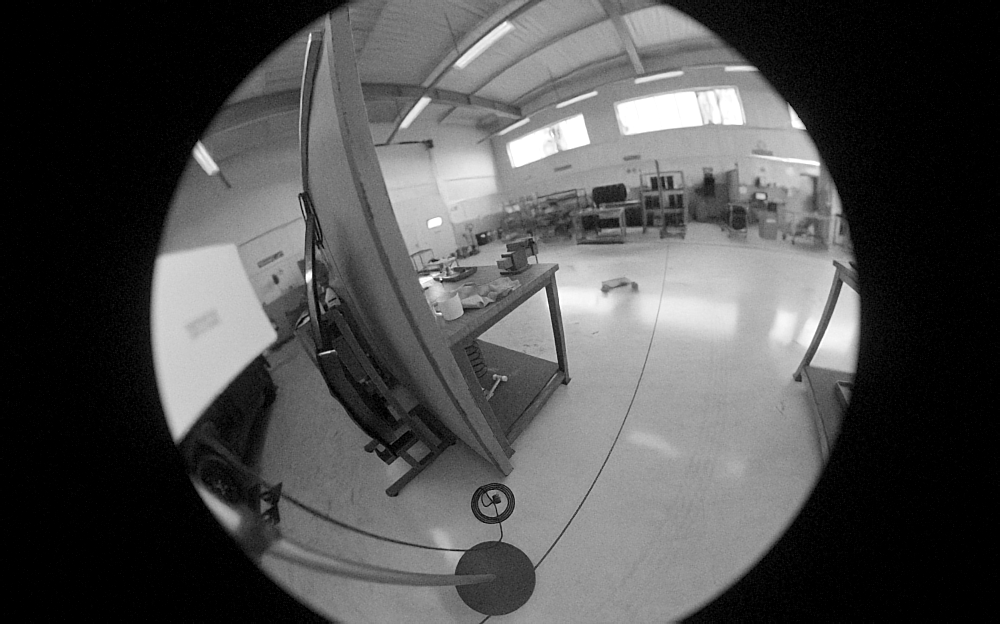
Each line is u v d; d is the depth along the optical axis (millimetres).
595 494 750
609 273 3073
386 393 869
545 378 1368
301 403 1898
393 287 508
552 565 511
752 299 1470
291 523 623
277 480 915
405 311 532
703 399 940
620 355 1532
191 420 61
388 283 530
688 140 4700
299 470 1040
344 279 1257
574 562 501
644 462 799
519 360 1607
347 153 344
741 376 918
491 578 443
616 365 1456
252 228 3637
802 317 933
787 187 2852
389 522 754
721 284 1914
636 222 5128
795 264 1621
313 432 1438
